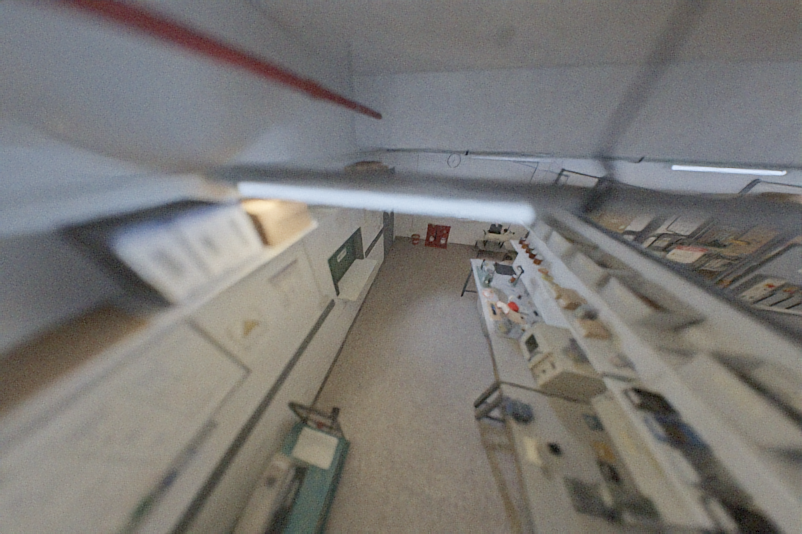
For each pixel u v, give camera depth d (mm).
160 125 602
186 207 570
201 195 744
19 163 399
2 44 362
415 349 2560
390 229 4568
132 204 571
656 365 1023
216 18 695
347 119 1765
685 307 925
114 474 608
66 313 486
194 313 783
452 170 4055
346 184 555
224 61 516
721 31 894
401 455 1687
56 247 458
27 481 455
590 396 1327
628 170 3358
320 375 2042
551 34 983
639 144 1513
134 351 618
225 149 802
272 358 1280
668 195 493
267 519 894
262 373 1210
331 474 1253
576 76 1378
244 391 1091
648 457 965
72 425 513
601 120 1484
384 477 1572
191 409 815
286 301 1330
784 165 1987
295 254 1350
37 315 446
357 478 1563
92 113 478
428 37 1046
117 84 508
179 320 729
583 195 423
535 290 2214
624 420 1098
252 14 815
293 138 1162
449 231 4921
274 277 1188
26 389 342
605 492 848
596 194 403
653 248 3522
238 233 670
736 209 372
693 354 893
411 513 1419
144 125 569
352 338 2680
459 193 494
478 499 1484
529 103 1525
